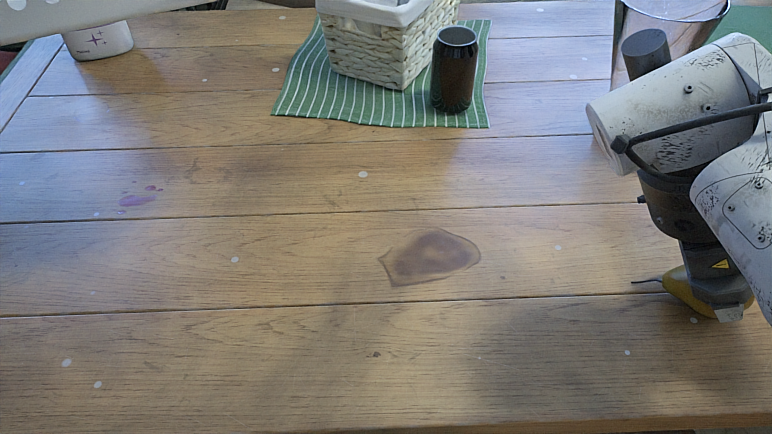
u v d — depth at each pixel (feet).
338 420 1.746
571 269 2.146
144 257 2.208
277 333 1.963
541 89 2.982
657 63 1.472
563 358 1.886
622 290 2.076
